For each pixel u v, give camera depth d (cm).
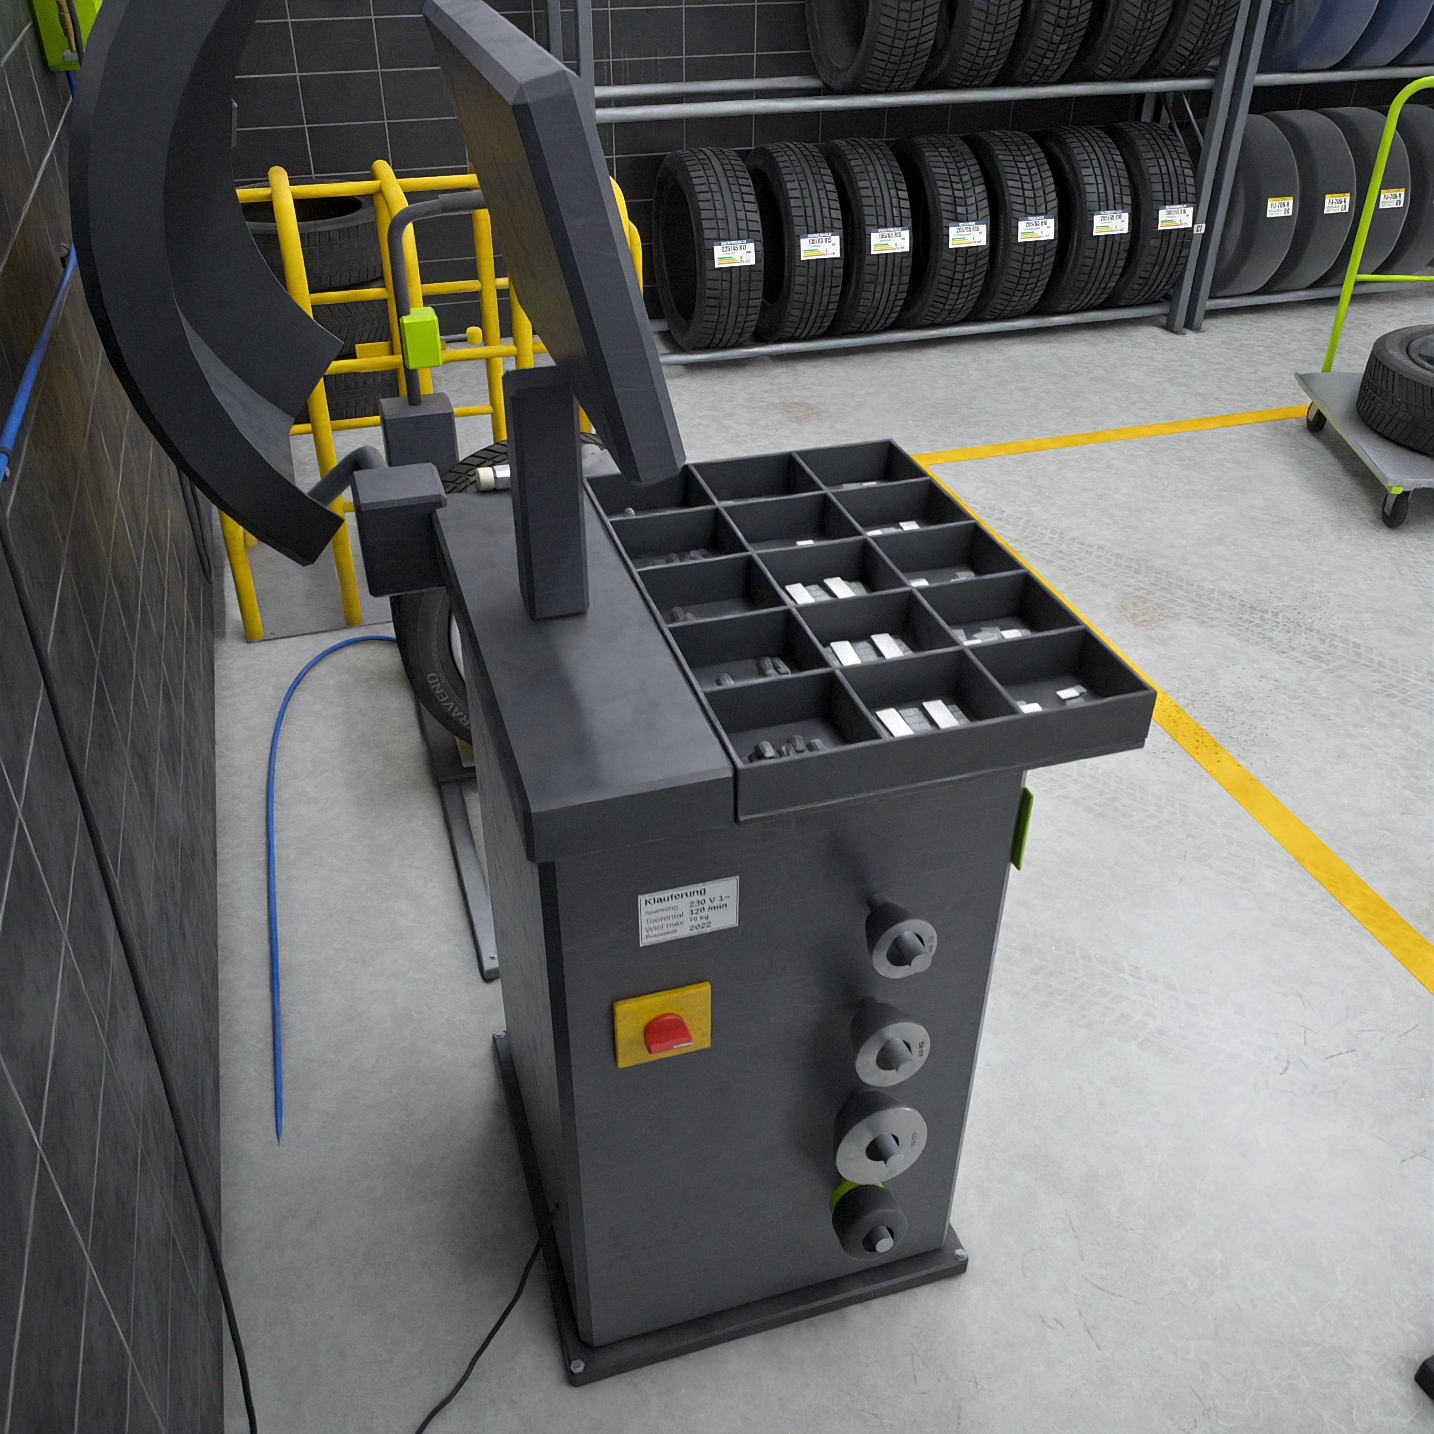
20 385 139.5
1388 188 478.8
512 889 153.6
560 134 87.4
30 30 198.2
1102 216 450.5
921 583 145.9
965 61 412.8
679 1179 153.1
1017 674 131.4
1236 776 270.9
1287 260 487.9
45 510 150.8
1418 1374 167.2
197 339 189.5
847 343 460.2
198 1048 191.6
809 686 124.4
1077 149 451.9
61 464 164.7
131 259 139.2
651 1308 165.7
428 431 266.6
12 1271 95.5
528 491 122.9
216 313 188.9
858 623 137.2
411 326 255.9
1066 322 481.7
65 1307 106.6
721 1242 162.5
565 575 128.8
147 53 129.8
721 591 144.3
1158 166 456.4
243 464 154.2
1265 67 466.4
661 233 461.8
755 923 133.9
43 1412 96.9
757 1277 169.0
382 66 423.9
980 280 450.2
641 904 127.8
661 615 142.6
